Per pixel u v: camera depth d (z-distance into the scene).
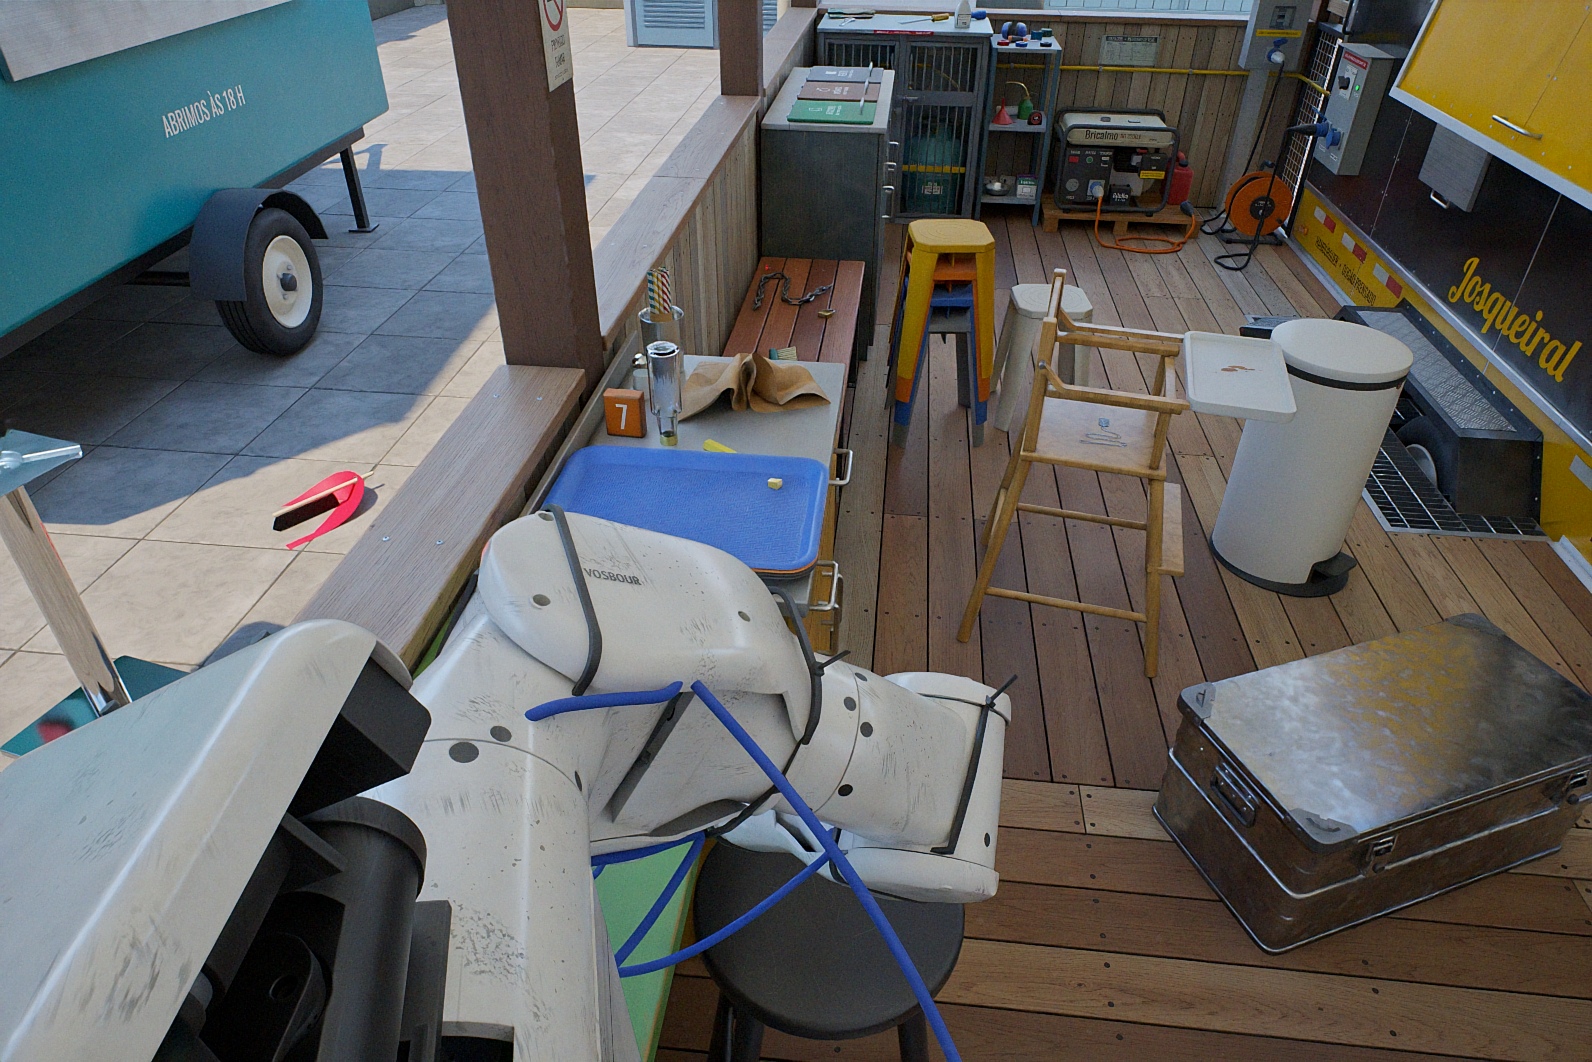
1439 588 2.933
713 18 9.835
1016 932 1.999
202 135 3.750
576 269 1.737
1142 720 2.482
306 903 0.240
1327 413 2.615
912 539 3.106
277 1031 0.206
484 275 4.900
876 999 1.105
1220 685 2.084
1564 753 1.939
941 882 0.567
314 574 2.929
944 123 5.447
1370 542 3.121
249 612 2.792
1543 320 3.284
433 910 0.292
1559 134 2.975
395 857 0.259
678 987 1.896
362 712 0.228
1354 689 2.079
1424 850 1.936
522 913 0.308
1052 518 3.211
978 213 5.593
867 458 3.505
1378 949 1.977
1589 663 2.672
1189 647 2.707
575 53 9.762
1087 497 3.315
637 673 0.411
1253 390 2.304
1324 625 2.790
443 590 1.276
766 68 4.084
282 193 3.988
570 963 0.311
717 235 3.093
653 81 8.735
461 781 0.337
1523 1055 1.808
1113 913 2.036
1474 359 3.659
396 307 4.560
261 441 3.556
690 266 2.733
